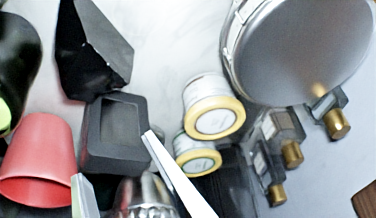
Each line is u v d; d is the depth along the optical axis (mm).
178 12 236
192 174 396
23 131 272
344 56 216
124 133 268
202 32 259
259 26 178
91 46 185
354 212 334
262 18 173
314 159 437
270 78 223
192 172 390
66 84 203
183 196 77
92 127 252
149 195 296
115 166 256
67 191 314
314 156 438
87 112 273
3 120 181
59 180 252
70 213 1217
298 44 197
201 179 1062
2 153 944
